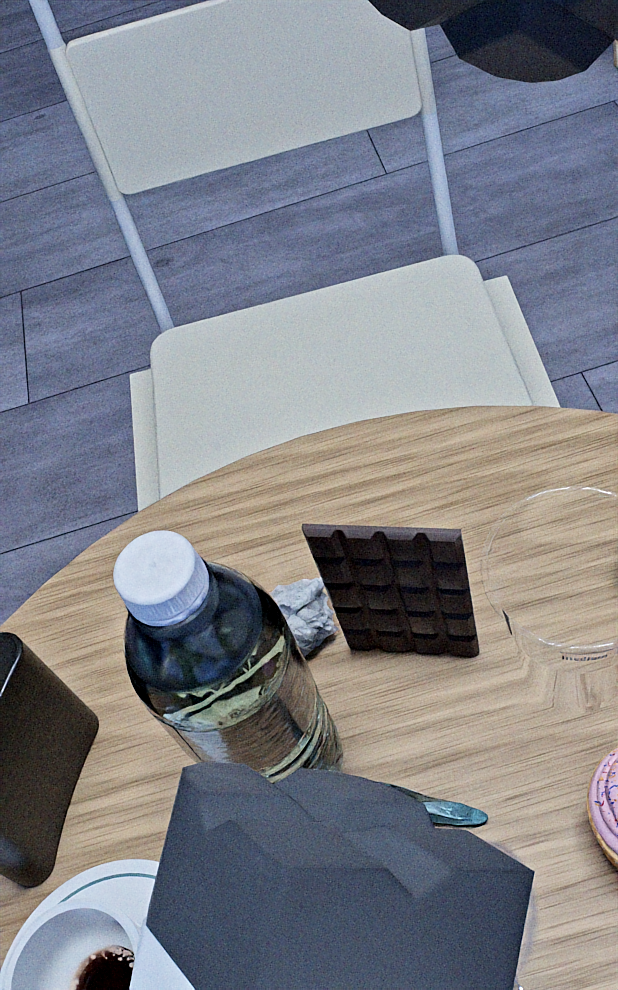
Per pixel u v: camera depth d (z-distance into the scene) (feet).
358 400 3.264
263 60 3.097
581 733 1.582
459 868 0.185
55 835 1.639
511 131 6.259
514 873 0.192
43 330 6.085
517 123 6.292
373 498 1.918
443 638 1.663
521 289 5.480
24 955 1.379
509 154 6.139
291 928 0.167
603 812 1.369
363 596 1.582
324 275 5.860
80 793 1.696
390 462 1.959
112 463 5.362
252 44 3.062
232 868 0.179
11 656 1.504
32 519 5.253
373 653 1.734
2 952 1.571
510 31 0.223
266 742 1.316
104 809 1.671
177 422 3.369
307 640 1.696
